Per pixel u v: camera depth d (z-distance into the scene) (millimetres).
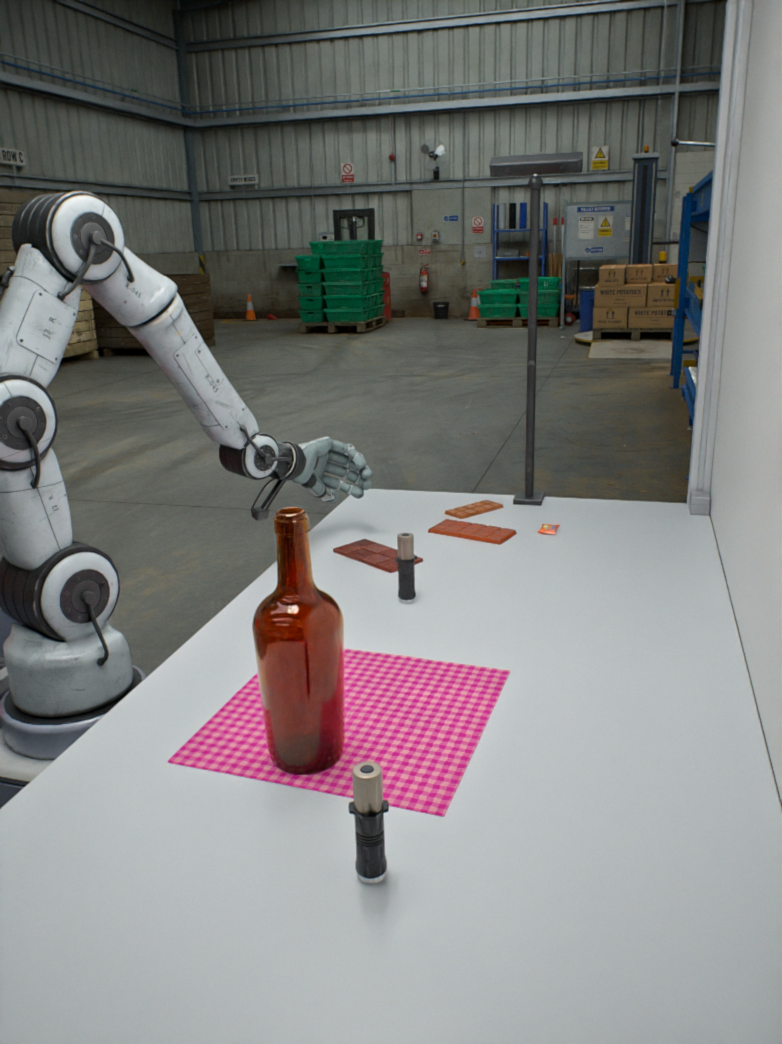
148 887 757
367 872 748
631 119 13549
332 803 863
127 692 1224
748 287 1314
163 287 1193
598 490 4570
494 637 1211
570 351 10116
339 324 12825
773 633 936
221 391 1313
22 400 1037
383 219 15029
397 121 14480
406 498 1879
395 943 688
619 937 687
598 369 8692
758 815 825
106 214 1091
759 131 1289
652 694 1048
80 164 12490
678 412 6490
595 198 14029
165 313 1199
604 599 1326
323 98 14684
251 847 803
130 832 829
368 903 731
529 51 13666
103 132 12976
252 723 1011
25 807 872
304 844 805
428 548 1569
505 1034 607
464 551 1549
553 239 14238
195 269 15769
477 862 775
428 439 5866
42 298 1061
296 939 695
